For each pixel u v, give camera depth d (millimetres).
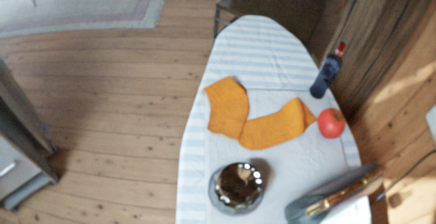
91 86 1606
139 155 1348
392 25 496
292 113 499
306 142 472
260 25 685
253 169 393
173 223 1140
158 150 1376
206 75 559
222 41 630
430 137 433
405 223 459
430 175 409
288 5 1564
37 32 1941
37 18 2083
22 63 1702
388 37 529
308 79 575
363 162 747
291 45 644
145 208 1173
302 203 331
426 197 404
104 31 1957
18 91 891
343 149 465
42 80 1608
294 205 350
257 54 611
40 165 997
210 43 1923
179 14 2132
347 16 624
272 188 414
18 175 885
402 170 531
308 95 544
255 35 655
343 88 715
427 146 441
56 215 1067
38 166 964
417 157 475
